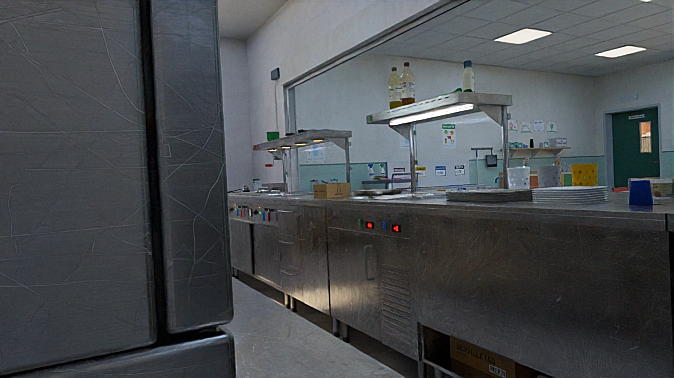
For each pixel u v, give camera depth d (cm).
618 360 128.9
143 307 14.0
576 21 607.7
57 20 12.9
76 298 13.1
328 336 36.7
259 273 404.8
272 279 376.9
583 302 137.2
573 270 139.5
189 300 14.6
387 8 331.1
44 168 12.8
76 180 13.1
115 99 13.6
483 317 172.4
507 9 550.0
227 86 606.6
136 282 13.9
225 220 15.2
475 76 822.1
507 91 861.3
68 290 13.0
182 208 14.5
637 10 575.6
